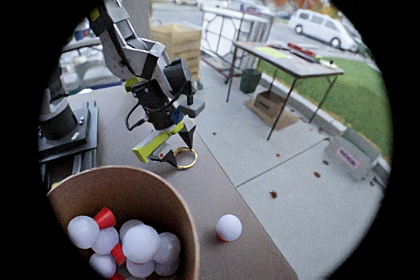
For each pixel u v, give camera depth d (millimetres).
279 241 907
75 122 366
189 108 264
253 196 1115
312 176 1305
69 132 337
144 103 293
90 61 2364
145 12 565
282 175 1279
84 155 325
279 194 1149
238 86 2405
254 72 2249
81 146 334
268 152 1453
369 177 1361
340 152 1408
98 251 178
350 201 1151
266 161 1370
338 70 1374
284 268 251
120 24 216
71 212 173
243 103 2048
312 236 938
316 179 1285
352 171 1343
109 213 195
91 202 195
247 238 286
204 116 1740
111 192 206
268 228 961
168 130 315
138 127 469
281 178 1256
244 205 334
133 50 221
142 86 277
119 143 415
